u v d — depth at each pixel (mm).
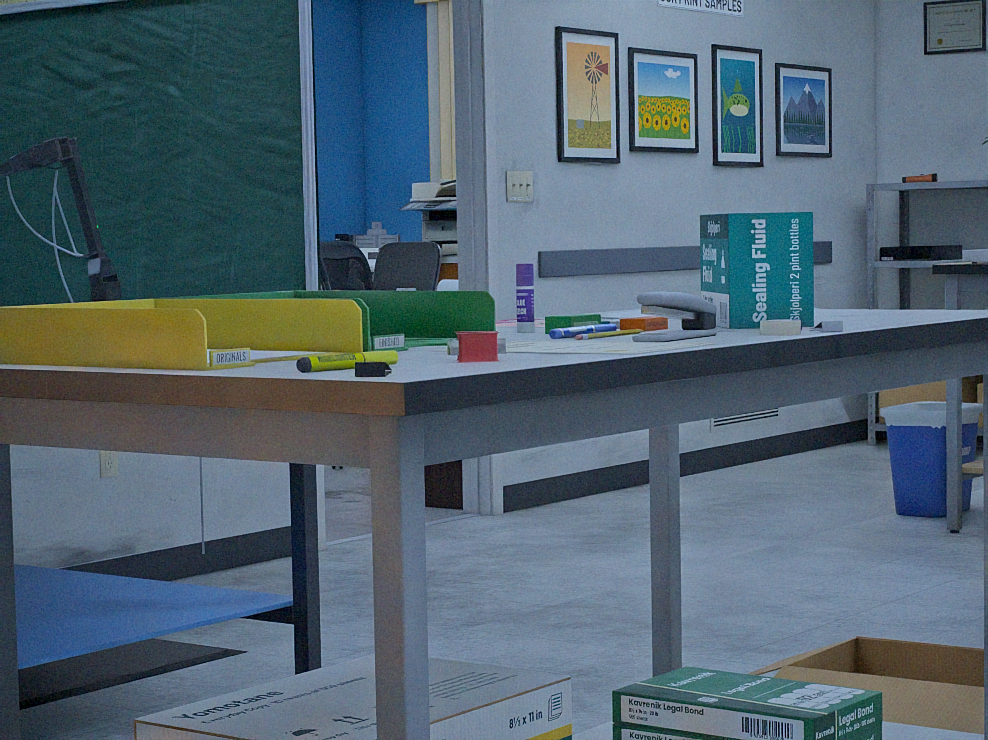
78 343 2366
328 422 2142
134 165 4955
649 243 8544
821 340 2713
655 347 2513
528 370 2192
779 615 5637
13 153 5197
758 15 9212
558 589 6110
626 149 8388
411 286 10362
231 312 2577
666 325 2959
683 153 8738
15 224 5210
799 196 9556
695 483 8554
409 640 2096
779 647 5211
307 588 4648
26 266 5194
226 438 2228
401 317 2793
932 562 6460
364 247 11482
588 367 2282
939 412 7352
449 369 2197
